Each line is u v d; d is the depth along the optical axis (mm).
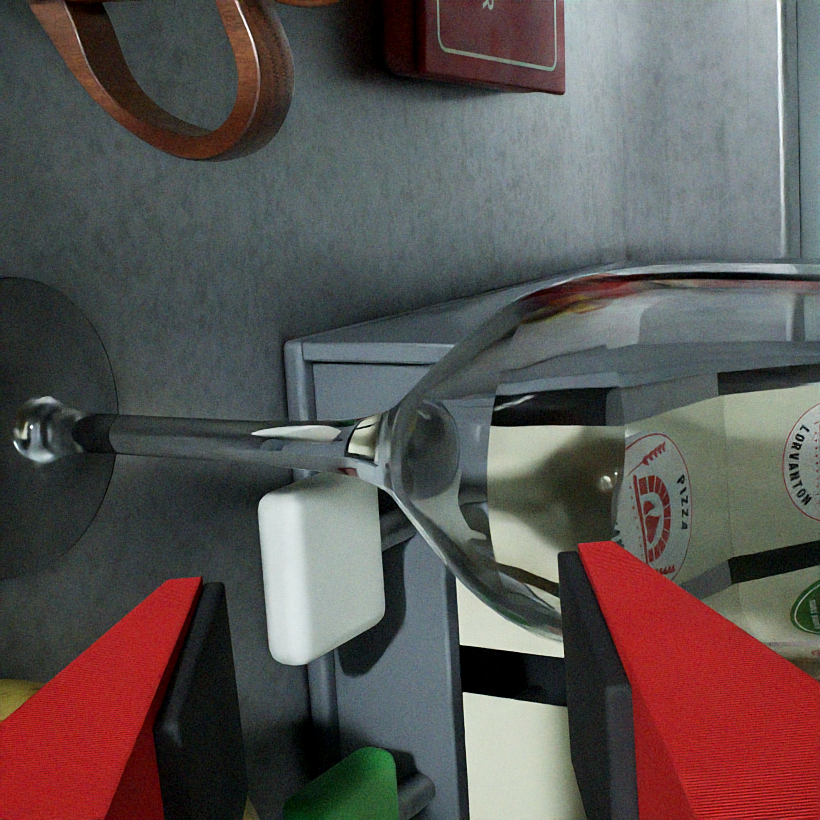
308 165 380
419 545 368
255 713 370
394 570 373
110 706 112
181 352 340
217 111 348
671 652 112
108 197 318
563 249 511
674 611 121
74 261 310
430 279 435
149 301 331
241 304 359
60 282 307
